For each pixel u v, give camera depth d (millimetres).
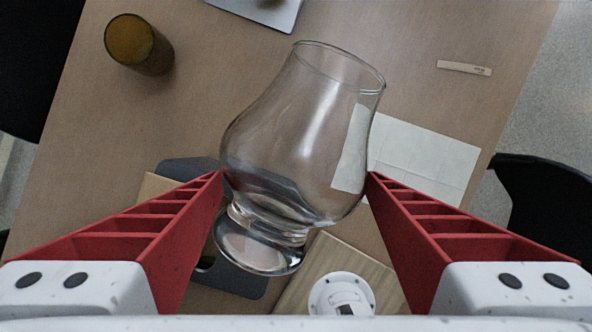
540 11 456
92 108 468
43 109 513
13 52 455
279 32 459
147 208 95
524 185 560
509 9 456
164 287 74
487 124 469
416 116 468
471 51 461
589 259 438
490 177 1214
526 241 72
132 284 60
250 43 460
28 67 481
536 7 455
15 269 60
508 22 457
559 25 1168
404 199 108
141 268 64
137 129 470
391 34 459
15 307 52
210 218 115
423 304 75
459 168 474
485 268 62
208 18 457
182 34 459
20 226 482
